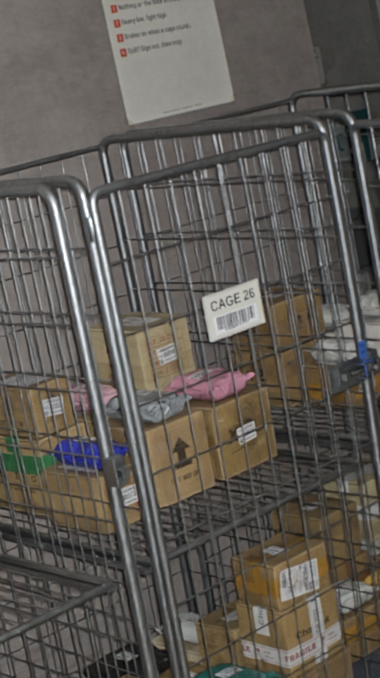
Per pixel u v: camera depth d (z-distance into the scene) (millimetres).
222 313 2947
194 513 4047
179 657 2978
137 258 3972
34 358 3702
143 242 3853
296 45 4274
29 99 3717
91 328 3650
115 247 3924
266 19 4192
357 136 3148
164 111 3984
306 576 3418
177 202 4040
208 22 4055
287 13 4242
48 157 3666
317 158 4361
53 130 3770
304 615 3419
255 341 3905
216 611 3720
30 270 3767
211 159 2896
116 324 2798
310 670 3445
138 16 3904
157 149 3590
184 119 4031
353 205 7701
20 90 3698
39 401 3359
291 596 3398
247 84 4164
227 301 2952
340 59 7415
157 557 2939
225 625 3623
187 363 3606
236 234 4183
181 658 2977
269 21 4200
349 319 3918
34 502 3438
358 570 4078
